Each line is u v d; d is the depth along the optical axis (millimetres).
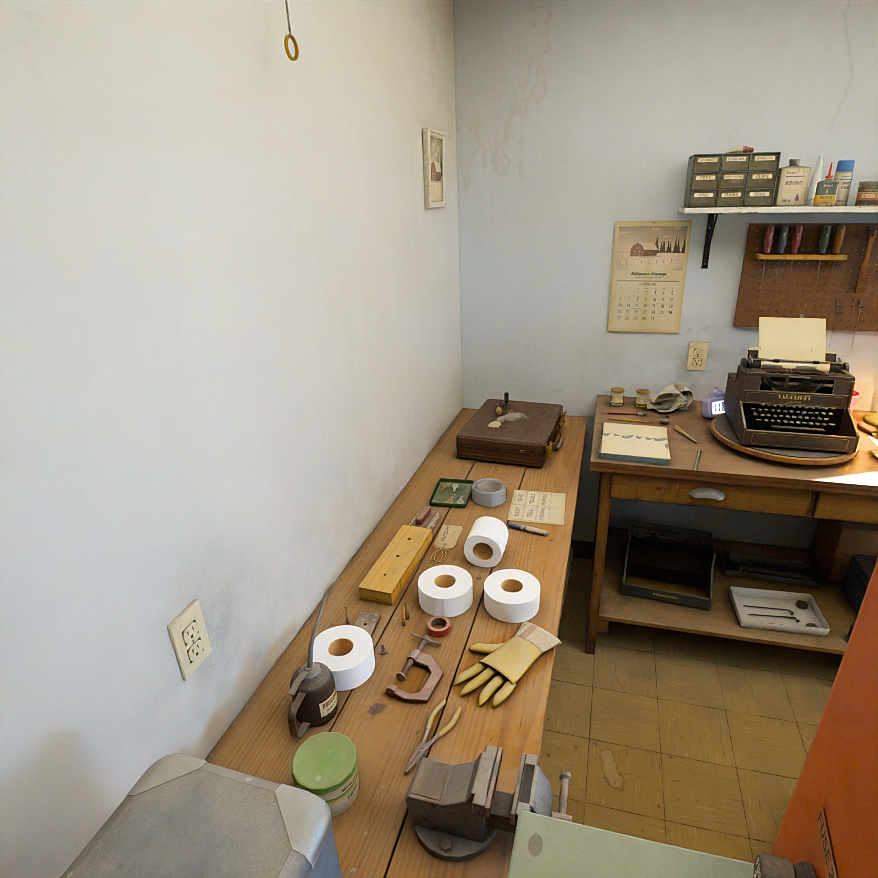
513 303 2386
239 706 1082
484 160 2195
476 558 1481
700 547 2187
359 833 855
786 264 2017
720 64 1858
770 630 1983
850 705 175
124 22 699
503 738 1004
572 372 2430
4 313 593
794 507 1715
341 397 1411
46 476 658
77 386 689
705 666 2099
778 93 1843
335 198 1292
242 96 941
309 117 1152
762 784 1655
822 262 1981
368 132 1429
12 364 607
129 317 758
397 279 1713
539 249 2270
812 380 1852
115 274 729
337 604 1366
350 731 1030
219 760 979
